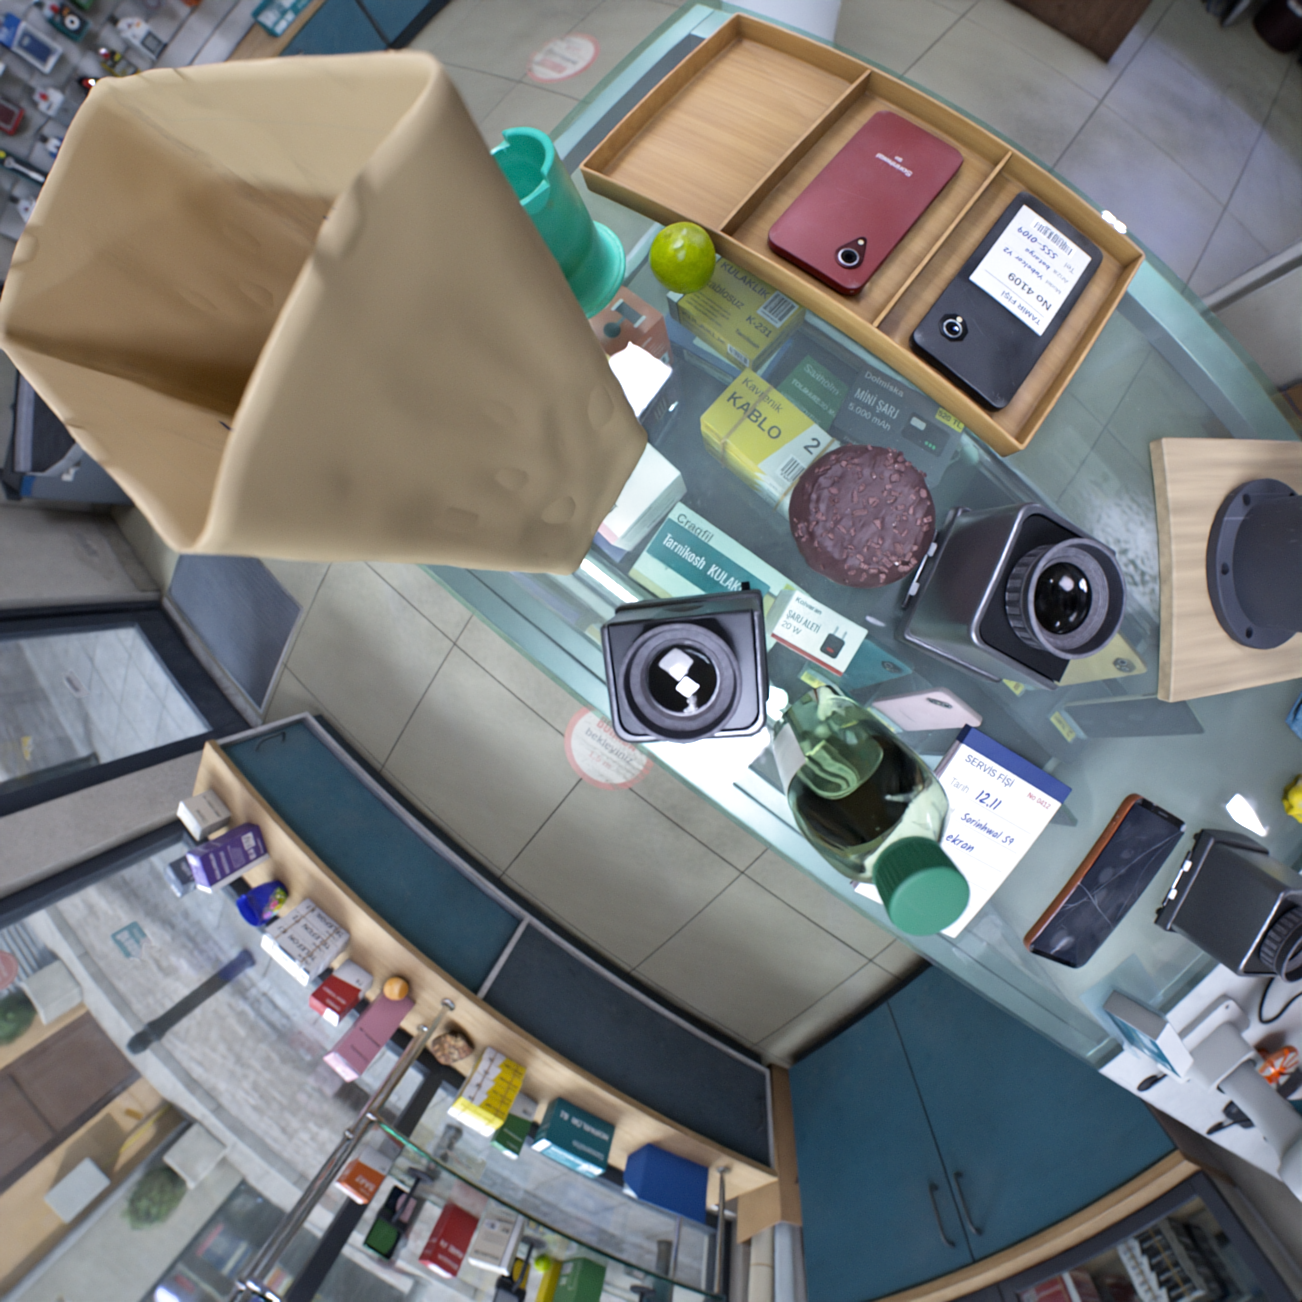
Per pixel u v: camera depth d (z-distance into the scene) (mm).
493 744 1380
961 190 217
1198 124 720
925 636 228
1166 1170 352
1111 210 866
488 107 1130
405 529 119
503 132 172
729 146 238
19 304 86
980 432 235
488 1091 869
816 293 229
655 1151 932
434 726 1409
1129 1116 466
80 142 73
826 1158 892
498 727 1369
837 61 204
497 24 1074
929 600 232
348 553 104
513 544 186
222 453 123
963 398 222
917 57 891
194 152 105
